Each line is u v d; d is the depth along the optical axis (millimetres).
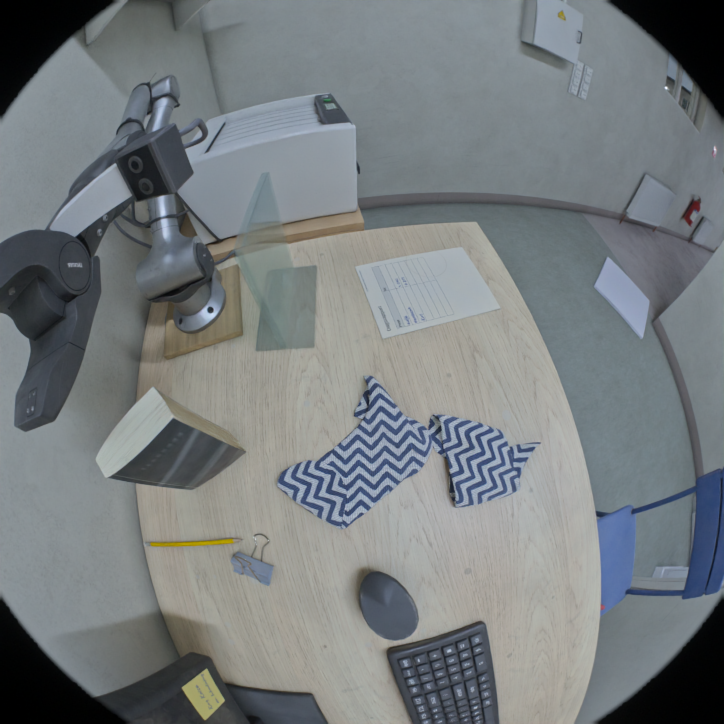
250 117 557
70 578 113
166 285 347
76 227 109
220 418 385
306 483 338
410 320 445
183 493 334
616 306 1329
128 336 403
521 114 1063
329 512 317
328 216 593
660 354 1195
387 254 509
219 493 338
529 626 228
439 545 307
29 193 115
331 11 512
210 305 430
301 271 496
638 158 1113
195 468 290
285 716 146
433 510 328
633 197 1543
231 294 462
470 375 406
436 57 784
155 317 469
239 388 404
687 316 930
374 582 262
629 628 285
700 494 244
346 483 344
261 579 280
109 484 274
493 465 334
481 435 355
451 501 332
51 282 97
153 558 281
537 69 736
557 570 266
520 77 822
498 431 358
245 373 415
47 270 88
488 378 403
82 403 261
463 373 407
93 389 291
